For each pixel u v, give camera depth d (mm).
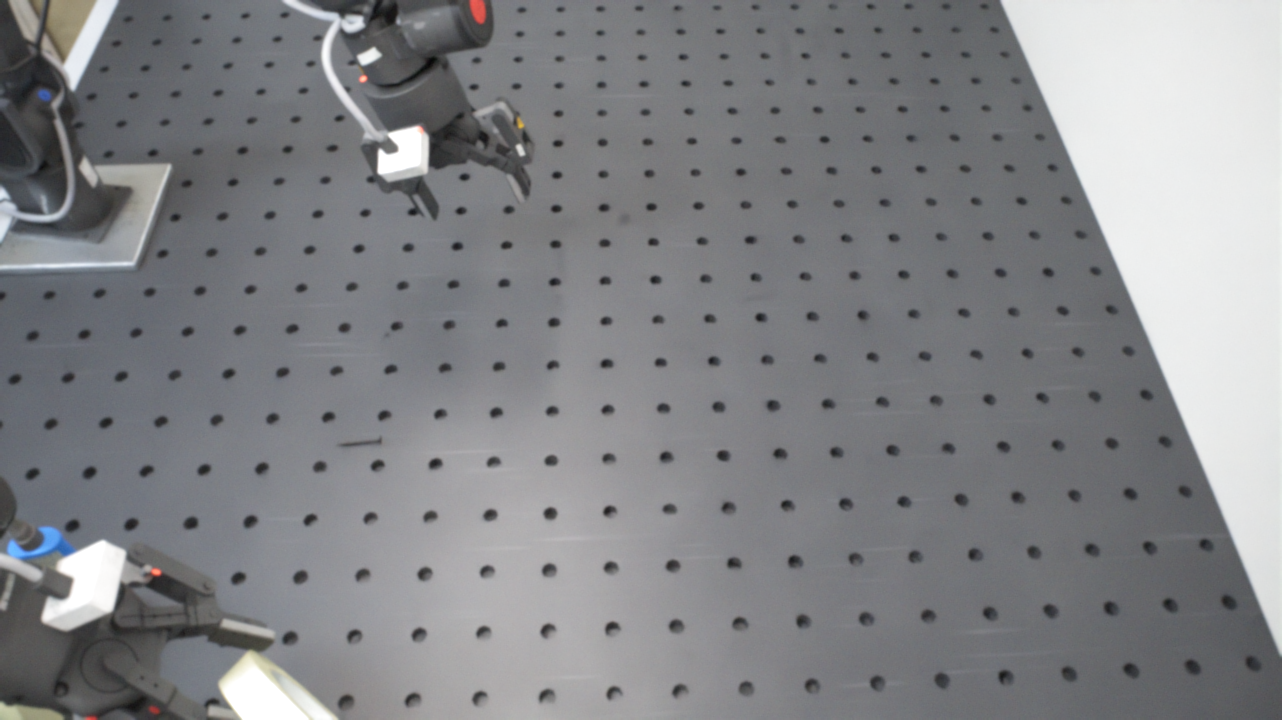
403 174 764
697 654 746
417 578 779
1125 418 880
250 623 621
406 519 810
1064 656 749
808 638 755
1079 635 759
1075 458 854
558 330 930
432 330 927
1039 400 905
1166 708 725
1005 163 1079
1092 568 793
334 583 775
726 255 990
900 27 1225
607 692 734
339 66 1161
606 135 1094
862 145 1092
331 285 958
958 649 751
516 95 1133
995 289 969
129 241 973
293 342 916
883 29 1222
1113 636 758
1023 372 909
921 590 780
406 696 723
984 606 772
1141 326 944
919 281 974
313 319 933
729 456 856
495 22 1217
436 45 730
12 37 815
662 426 868
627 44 1194
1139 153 941
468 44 728
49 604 489
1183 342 876
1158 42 901
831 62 1180
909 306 954
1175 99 877
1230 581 787
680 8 1247
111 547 500
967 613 769
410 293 954
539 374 899
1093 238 1013
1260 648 753
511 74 1156
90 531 797
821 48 1196
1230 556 800
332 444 851
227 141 1080
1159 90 902
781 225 1016
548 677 734
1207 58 826
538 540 800
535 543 799
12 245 967
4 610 494
